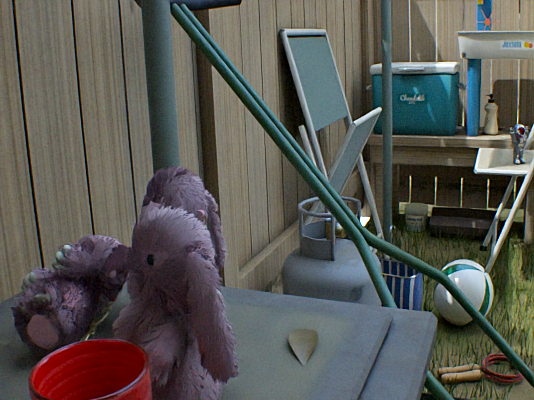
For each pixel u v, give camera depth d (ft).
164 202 2.046
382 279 3.303
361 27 9.862
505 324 6.333
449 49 9.751
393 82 8.978
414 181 10.517
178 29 4.480
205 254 1.505
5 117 2.929
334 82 7.657
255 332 2.129
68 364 1.355
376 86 9.105
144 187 4.165
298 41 6.751
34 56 3.094
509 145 8.315
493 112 8.684
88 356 1.379
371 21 10.026
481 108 9.751
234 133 5.491
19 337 2.156
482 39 8.218
